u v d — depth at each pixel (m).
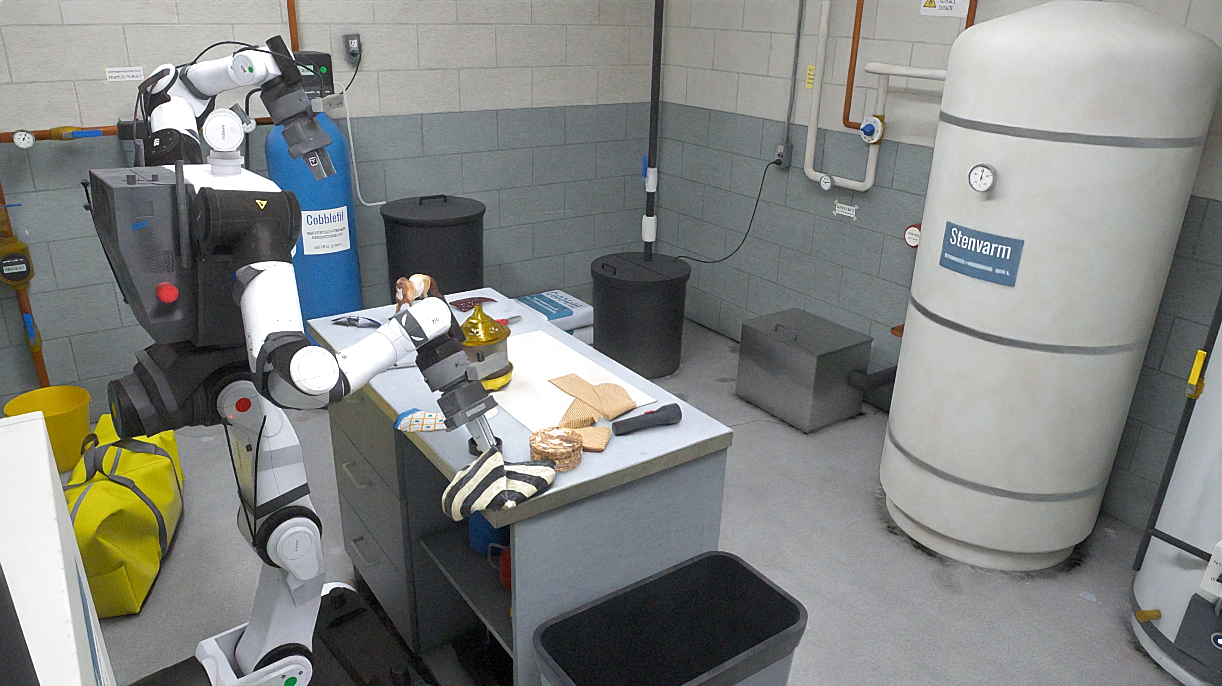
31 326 3.155
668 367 4.112
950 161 2.498
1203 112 2.200
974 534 2.693
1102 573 2.741
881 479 3.042
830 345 3.568
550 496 1.511
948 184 2.513
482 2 3.906
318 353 1.317
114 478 2.522
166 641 2.340
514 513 1.475
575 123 4.417
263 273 1.314
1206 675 2.201
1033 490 2.582
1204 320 2.672
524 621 1.598
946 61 3.239
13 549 0.638
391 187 3.951
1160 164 2.202
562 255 4.649
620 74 4.477
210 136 1.446
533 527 1.531
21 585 0.599
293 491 1.762
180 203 1.364
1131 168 2.195
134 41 3.159
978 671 2.318
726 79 4.250
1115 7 2.256
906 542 2.884
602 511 1.622
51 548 0.641
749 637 1.764
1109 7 2.255
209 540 2.785
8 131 3.020
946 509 2.724
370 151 3.835
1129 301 2.358
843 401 3.691
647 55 4.535
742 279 4.453
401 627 2.208
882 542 2.881
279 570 1.814
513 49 4.075
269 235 1.332
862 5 3.397
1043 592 2.645
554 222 4.546
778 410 3.730
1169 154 2.199
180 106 1.771
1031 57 2.203
